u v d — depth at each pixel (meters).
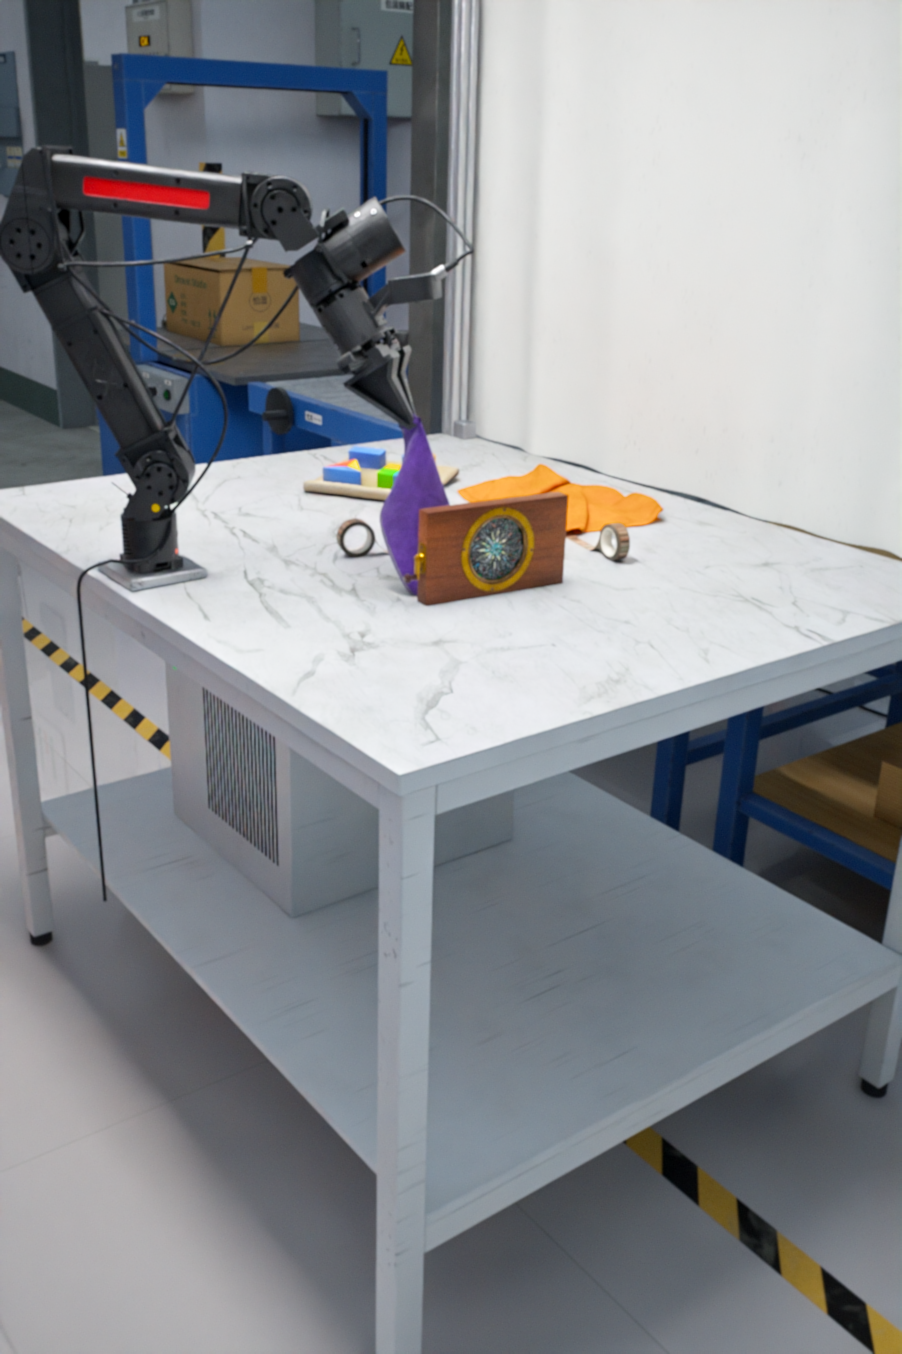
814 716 2.467
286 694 1.142
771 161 1.610
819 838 2.019
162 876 1.766
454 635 1.291
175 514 1.423
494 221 2.047
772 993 1.552
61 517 1.660
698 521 1.716
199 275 3.723
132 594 1.384
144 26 4.065
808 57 1.538
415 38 2.341
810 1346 1.361
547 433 2.045
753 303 1.678
